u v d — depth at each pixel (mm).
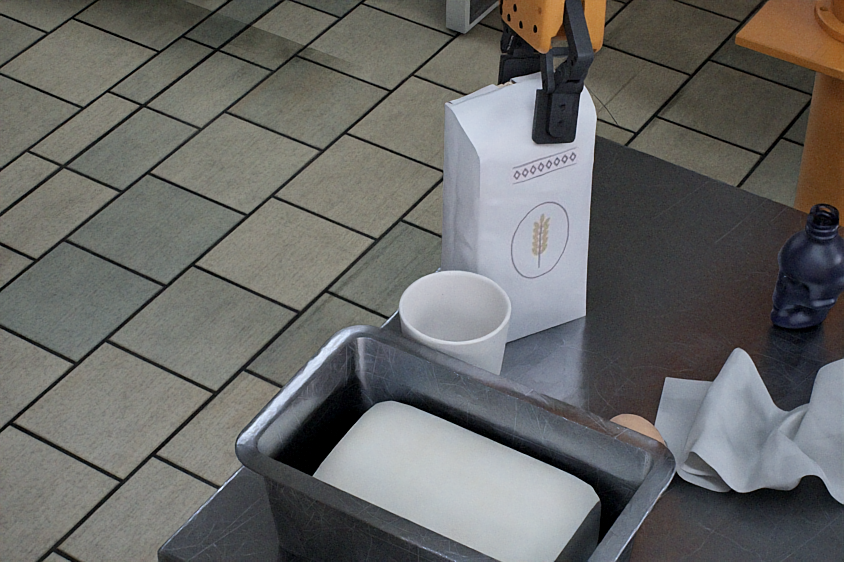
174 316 2784
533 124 1342
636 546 1309
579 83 1314
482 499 1243
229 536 1314
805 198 2089
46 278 2848
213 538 1312
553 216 1396
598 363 1451
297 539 1281
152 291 2827
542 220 1394
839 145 2014
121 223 2950
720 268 1539
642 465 1247
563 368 1447
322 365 1301
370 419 1301
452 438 1287
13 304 2802
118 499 2504
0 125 3147
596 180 1627
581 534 1242
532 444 1291
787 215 1592
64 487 2520
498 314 1366
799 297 1448
